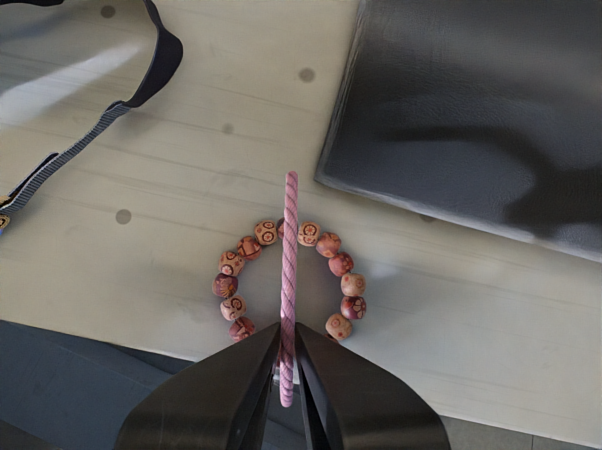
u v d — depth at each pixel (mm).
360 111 165
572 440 169
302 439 687
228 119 192
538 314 178
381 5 192
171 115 191
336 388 79
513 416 170
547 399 171
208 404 70
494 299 179
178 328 173
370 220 184
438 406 170
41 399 616
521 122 159
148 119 191
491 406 170
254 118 192
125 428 63
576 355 175
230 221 182
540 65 176
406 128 163
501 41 185
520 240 175
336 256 166
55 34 198
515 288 180
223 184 186
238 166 187
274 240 169
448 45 177
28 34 197
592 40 192
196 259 179
